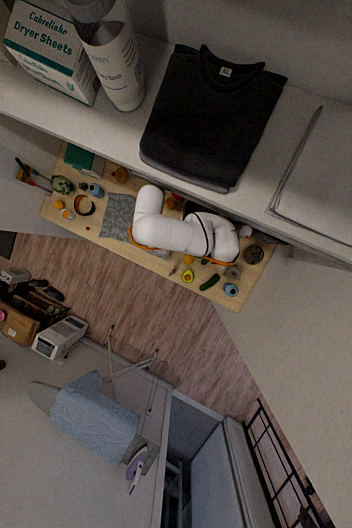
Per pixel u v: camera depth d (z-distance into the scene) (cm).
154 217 27.5
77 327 182.1
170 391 180.5
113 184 85.2
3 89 37.6
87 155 74.0
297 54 25.8
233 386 179.9
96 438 105.6
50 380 139.0
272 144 30.9
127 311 189.7
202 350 181.1
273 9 22.7
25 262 203.3
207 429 188.7
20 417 109.7
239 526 116.1
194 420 190.0
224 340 176.5
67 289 198.4
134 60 26.3
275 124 30.5
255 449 154.5
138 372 185.9
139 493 101.3
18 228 86.3
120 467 108.3
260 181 31.7
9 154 68.6
